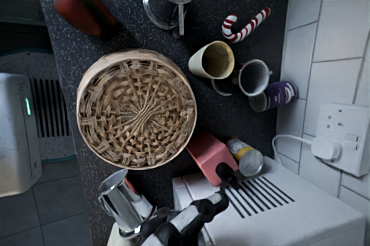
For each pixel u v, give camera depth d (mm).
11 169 413
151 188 481
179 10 304
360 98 368
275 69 530
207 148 404
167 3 300
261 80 398
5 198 1170
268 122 565
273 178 452
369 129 344
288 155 552
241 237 300
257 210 353
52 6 338
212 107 489
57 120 934
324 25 418
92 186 429
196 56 360
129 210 379
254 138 561
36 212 1242
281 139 571
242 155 423
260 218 335
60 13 298
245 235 303
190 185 441
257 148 574
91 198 435
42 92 889
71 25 352
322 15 420
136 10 381
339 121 376
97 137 296
